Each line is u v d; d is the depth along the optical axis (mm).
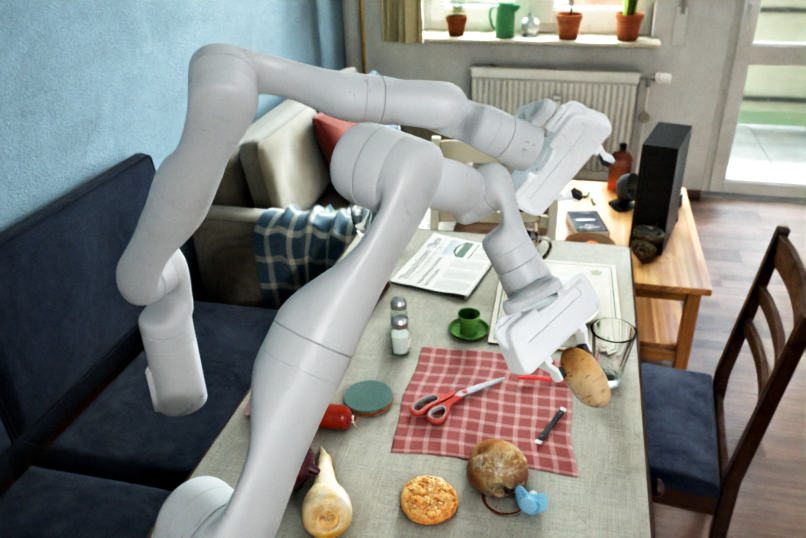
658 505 2063
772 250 1639
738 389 2524
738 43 3667
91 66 1992
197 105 913
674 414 1720
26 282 1661
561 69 3753
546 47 3817
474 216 1039
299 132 2778
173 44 2378
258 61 969
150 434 1732
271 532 716
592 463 1200
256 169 2512
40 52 1801
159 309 1259
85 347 1854
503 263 1039
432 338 1537
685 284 2354
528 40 3682
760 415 1409
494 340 1520
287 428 696
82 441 1719
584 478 1170
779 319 1547
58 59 1865
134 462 1655
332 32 3851
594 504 1121
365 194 736
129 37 2146
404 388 1387
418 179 720
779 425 2355
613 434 1262
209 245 2526
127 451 1684
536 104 1103
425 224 2786
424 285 1726
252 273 2538
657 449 1611
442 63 3987
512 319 1037
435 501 1107
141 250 1127
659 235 2421
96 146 2044
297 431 703
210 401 1848
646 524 1084
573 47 3786
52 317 1739
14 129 1741
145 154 2148
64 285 1778
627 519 1094
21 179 1778
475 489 1153
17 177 1764
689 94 3761
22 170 1778
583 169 3955
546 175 1142
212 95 902
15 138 1747
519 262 1033
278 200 2596
